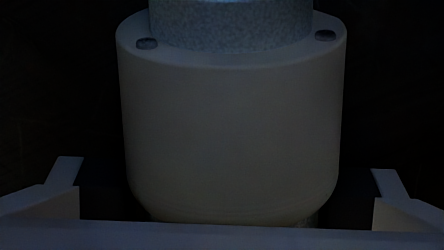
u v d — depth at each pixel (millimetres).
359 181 159
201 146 134
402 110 170
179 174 137
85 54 169
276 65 129
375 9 162
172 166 137
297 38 137
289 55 132
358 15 162
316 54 132
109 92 172
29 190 148
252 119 131
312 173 141
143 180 143
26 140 178
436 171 175
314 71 133
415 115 170
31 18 167
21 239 111
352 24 163
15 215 138
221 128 132
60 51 170
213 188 136
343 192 154
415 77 167
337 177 151
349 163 175
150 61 132
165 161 138
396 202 150
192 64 129
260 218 139
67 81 172
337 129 145
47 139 178
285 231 117
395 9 162
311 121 136
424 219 142
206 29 132
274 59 130
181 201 139
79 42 169
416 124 171
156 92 134
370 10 162
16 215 138
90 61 170
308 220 150
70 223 117
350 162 175
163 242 112
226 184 136
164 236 113
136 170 145
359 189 155
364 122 171
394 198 152
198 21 132
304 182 140
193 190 137
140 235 113
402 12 162
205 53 133
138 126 140
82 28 167
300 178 139
